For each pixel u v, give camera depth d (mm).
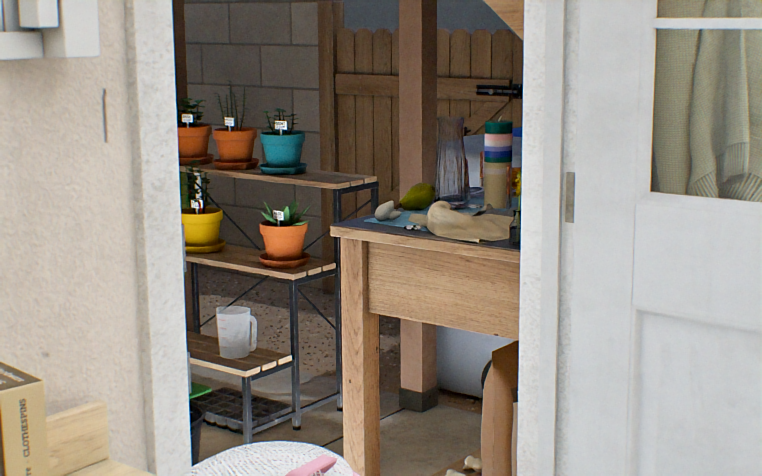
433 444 3629
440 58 4966
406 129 3764
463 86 4895
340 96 5333
